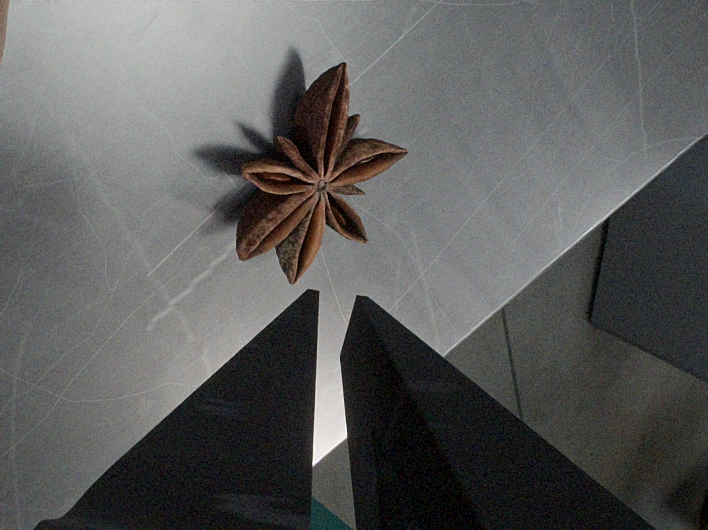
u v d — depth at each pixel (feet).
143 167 0.485
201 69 0.486
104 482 0.270
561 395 6.918
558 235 0.742
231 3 0.483
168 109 0.482
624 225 6.300
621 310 6.480
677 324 6.184
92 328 0.501
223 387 0.332
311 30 0.520
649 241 6.190
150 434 0.296
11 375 0.480
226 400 0.325
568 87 0.682
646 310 6.333
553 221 0.731
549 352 6.601
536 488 0.312
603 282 6.534
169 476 0.279
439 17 0.577
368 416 0.400
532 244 0.724
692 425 8.586
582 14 0.662
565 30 0.657
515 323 6.208
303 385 0.346
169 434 0.299
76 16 0.434
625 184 0.776
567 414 7.075
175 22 0.467
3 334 0.469
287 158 0.518
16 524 0.516
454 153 0.631
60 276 0.478
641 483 8.346
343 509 5.766
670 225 6.049
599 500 0.313
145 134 0.479
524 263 0.727
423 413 0.344
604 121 0.725
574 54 0.673
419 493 0.338
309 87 0.522
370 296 0.630
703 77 0.792
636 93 0.739
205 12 0.475
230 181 0.523
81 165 0.463
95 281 0.492
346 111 0.526
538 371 6.600
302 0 0.510
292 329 0.387
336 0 0.524
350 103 0.557
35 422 0.500
